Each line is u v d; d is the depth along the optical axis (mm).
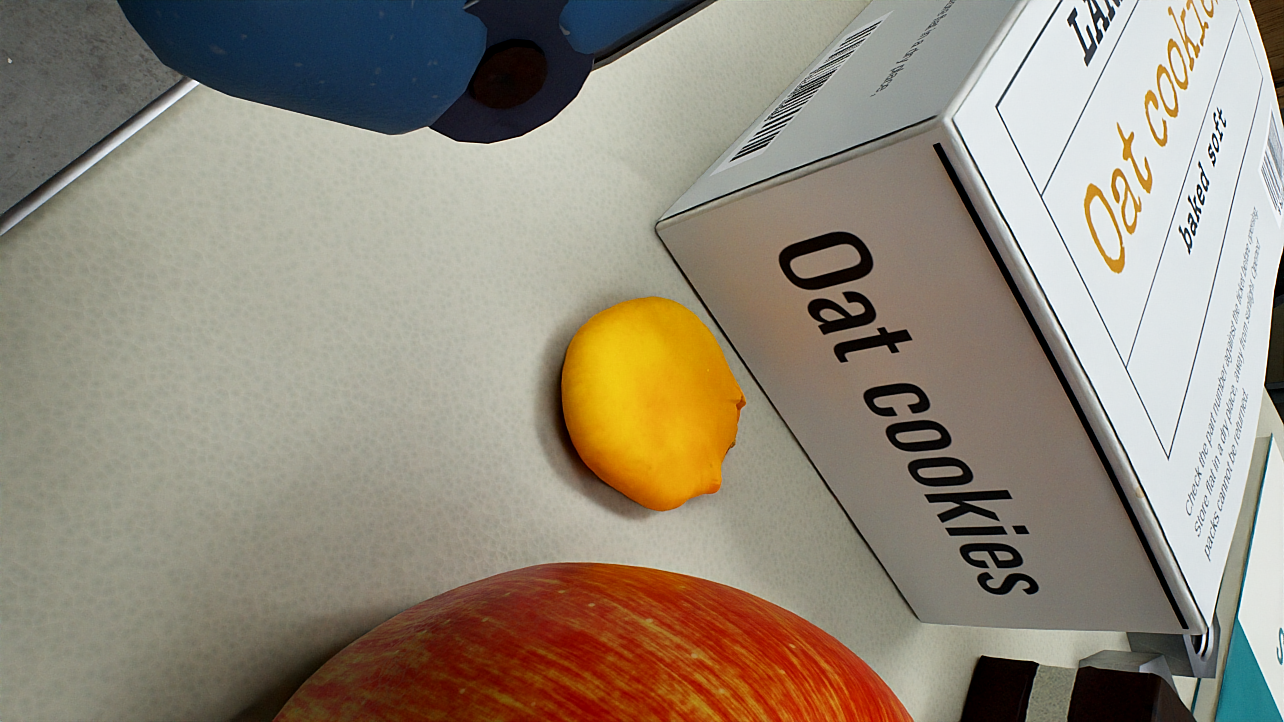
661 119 165
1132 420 141
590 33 53
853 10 217
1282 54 1297
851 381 157
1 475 91
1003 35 133
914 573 184
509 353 135
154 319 103
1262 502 351
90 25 772
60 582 93
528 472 134
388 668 84
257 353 110
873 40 179
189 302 106
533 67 53
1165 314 159
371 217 123
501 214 138
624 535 144
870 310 144
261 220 113
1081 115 147
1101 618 164
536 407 137
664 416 142
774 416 174
